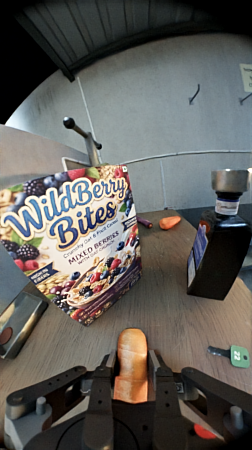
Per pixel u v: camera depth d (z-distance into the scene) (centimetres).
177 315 10.7
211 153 62.8
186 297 12.5
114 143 83.9
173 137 67.4
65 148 44.2
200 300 11.1
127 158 89.1
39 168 30.6
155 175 90.7
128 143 81.1
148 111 60.3
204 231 10.2
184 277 15.7
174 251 22.6
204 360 5.0
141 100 55.6
